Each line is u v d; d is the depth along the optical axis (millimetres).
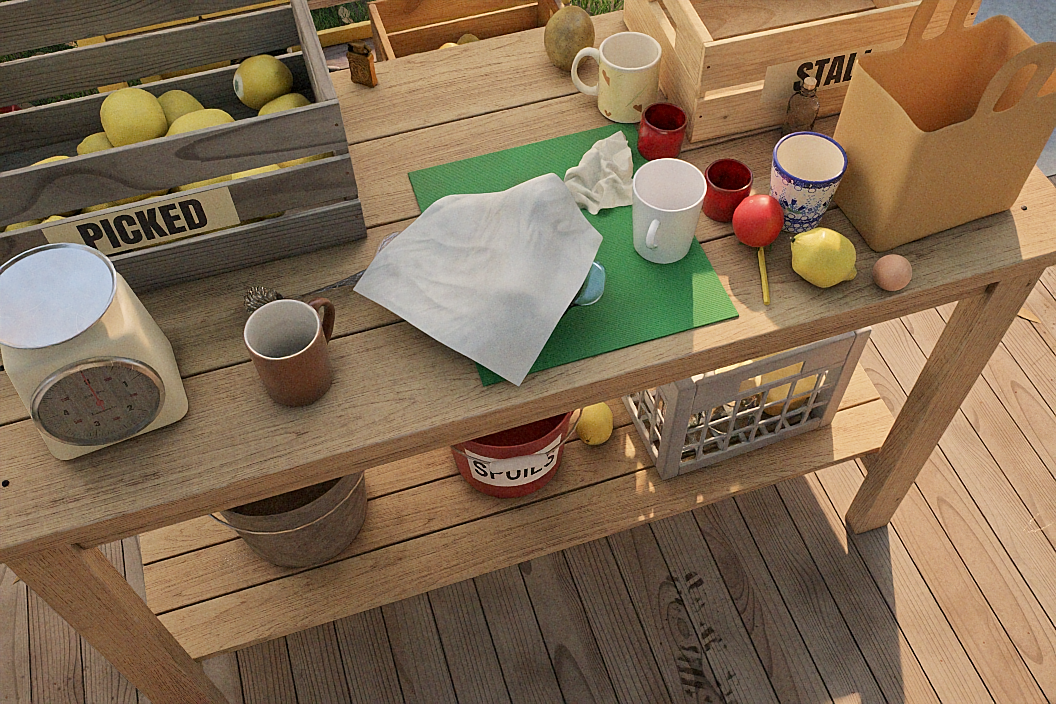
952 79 1263
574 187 1305
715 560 1923
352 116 1406
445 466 1771
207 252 1207
